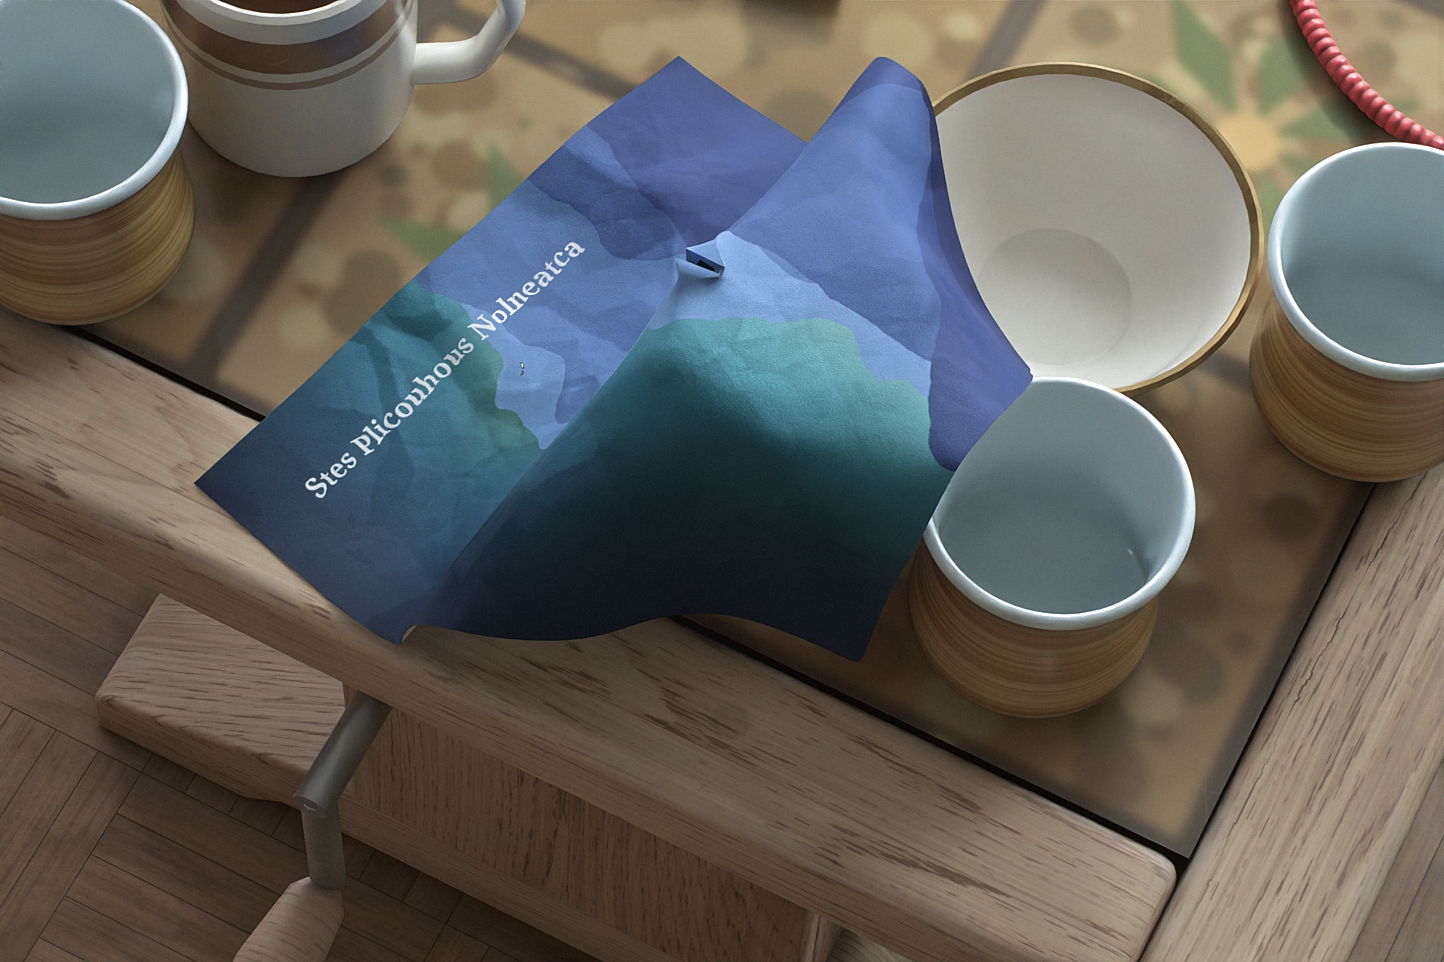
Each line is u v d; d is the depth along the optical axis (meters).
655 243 1.347
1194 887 1.268
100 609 2.017
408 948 1.947
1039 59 1.396
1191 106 1.331
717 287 1.211
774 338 1.202
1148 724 1.291
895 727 1.290
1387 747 1.290
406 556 1.303
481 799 1.819
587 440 1.215
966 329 1.214
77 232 1.273
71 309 1.311
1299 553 1.319
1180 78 1.394
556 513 1.215
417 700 1.307
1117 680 1.268
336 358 1.336
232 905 1.953
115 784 1.978
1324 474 1.331
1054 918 1.261
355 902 1.956
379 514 1.311
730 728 1.285
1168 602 1.310
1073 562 1.304
